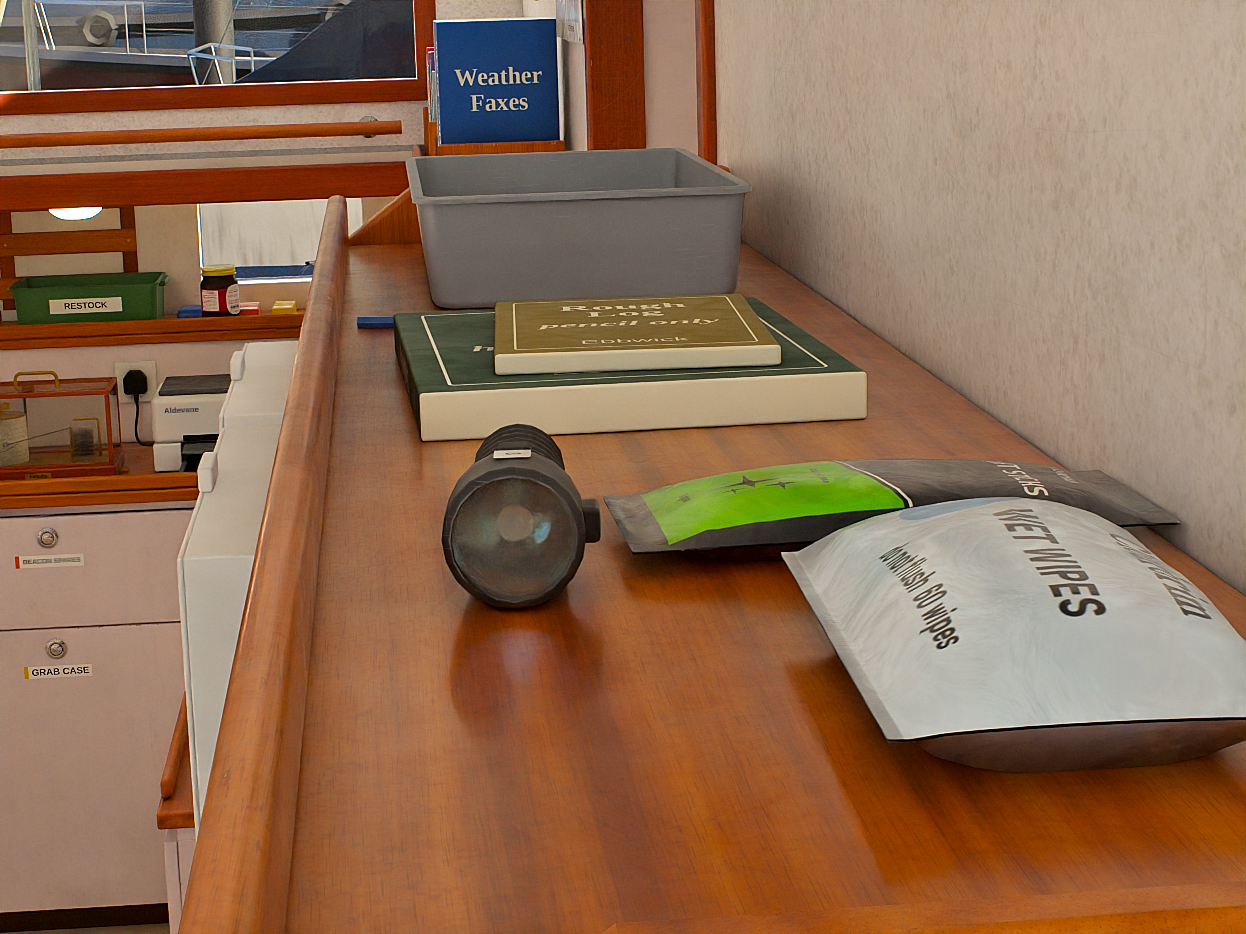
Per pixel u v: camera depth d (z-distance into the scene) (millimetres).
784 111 1607
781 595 773
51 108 4331
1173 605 604
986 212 1080
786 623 740
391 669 702
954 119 1132
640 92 2984
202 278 5302
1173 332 830
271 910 453
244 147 4386
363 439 1055
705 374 1068
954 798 580
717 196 1452
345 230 1682
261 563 669
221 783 485
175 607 4600
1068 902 384
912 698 586
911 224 1236
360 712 662
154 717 4640
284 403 1531
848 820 567
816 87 1485
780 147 1630
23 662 4592
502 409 1046
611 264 1458
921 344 1226
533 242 1449
